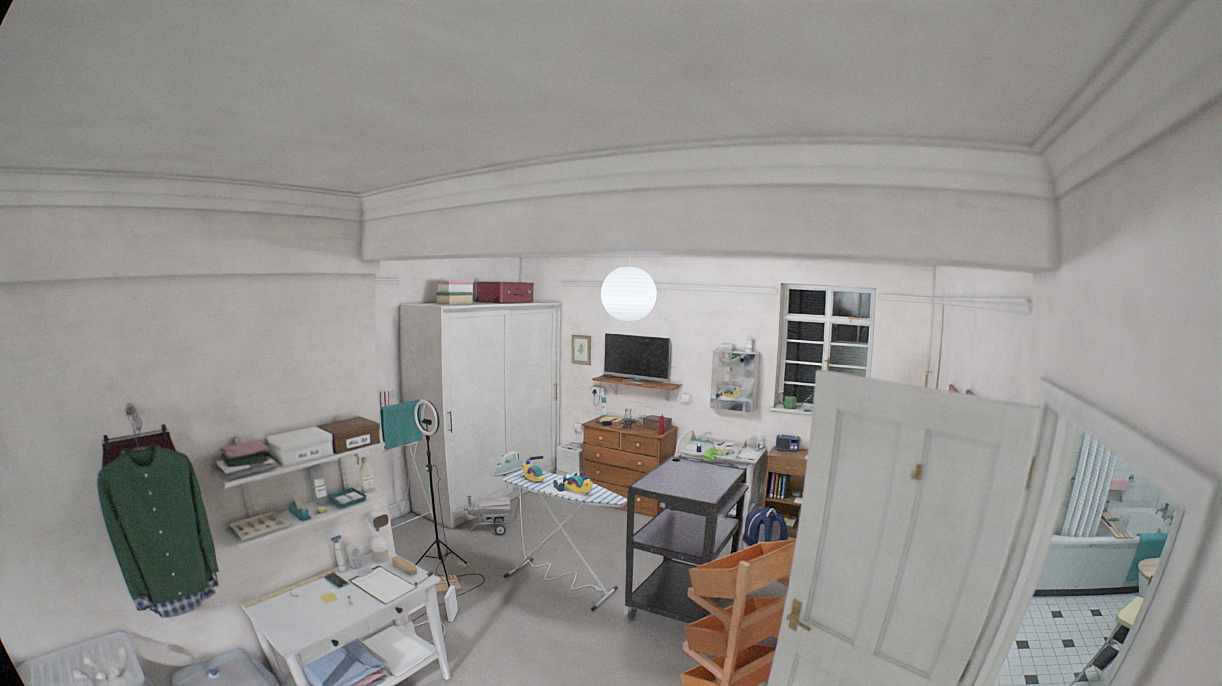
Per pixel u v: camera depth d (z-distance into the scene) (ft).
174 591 3.876
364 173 5.762
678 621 10.327
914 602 4.464
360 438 7.239
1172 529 3.593
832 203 4.433
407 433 12.745
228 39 1.831
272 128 3.508
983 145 3.507
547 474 12.085
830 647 5.273
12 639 1.658
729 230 4.897
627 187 5.309
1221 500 0.954
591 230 5.582
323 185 6.239
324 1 1.785
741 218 4.835
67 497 2.985
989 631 3.805
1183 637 0.910
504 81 3.194
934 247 4.039
